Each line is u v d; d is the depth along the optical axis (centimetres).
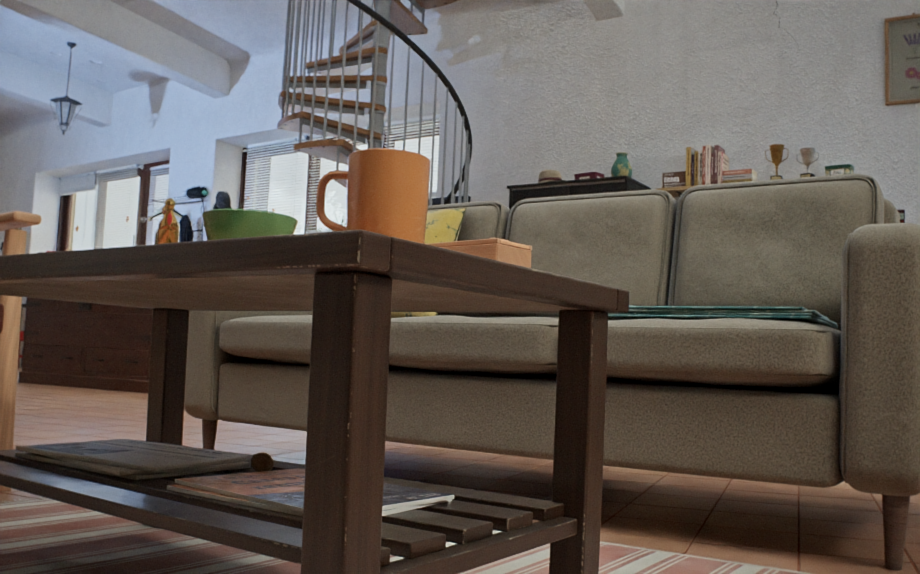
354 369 69.5
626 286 229.3
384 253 69.5
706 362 156.6
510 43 657.9
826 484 146.1
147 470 109.5
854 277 144.4
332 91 641.2
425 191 82.7
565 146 624.0
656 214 232.4
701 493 228.1
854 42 514.0
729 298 212.0
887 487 139.6
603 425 109.5
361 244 67.2
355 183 81.2
